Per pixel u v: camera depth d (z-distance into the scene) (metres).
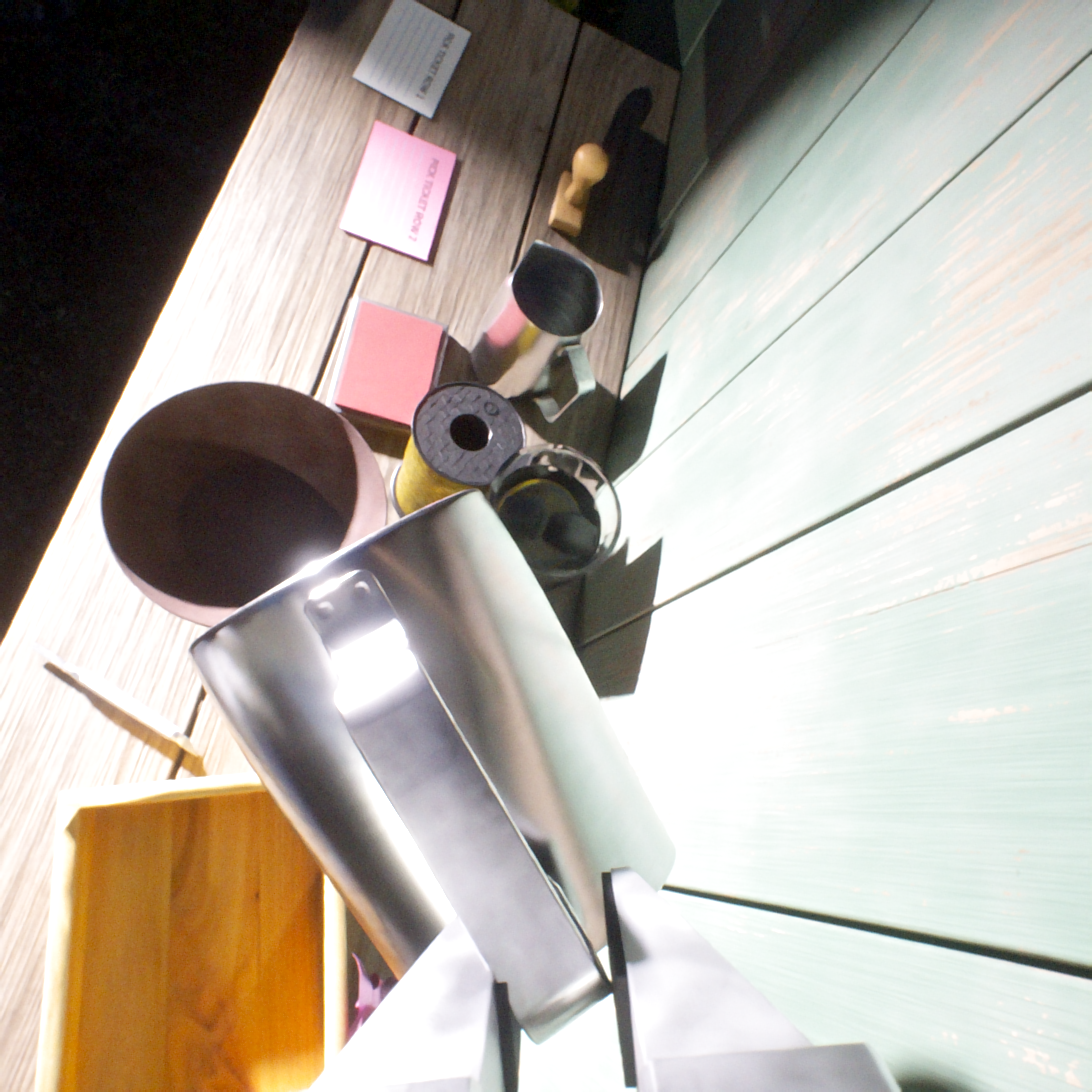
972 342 0.280
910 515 0.284
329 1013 0.440
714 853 0.338
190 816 0.477
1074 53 0.279
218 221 0.611
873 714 0.271
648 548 0.521
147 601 0.513
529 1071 0.447
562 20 0.815
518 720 0.162
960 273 0.299
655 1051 0.100
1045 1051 0.184
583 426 0.674
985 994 0.201
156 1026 0.441
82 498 0.518
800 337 0.407
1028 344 0.255
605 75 0.814
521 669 0.166
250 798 0.492
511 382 0.625
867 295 0.357
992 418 0.260
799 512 0.356
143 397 0.551
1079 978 0.183
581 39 0.817
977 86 0.328
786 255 0.456
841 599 0.308
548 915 0.123
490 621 0.164
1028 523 0.233
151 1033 0.440
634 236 0.761
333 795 0.157
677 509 0.494
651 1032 0.104
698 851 0.350
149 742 0.490
